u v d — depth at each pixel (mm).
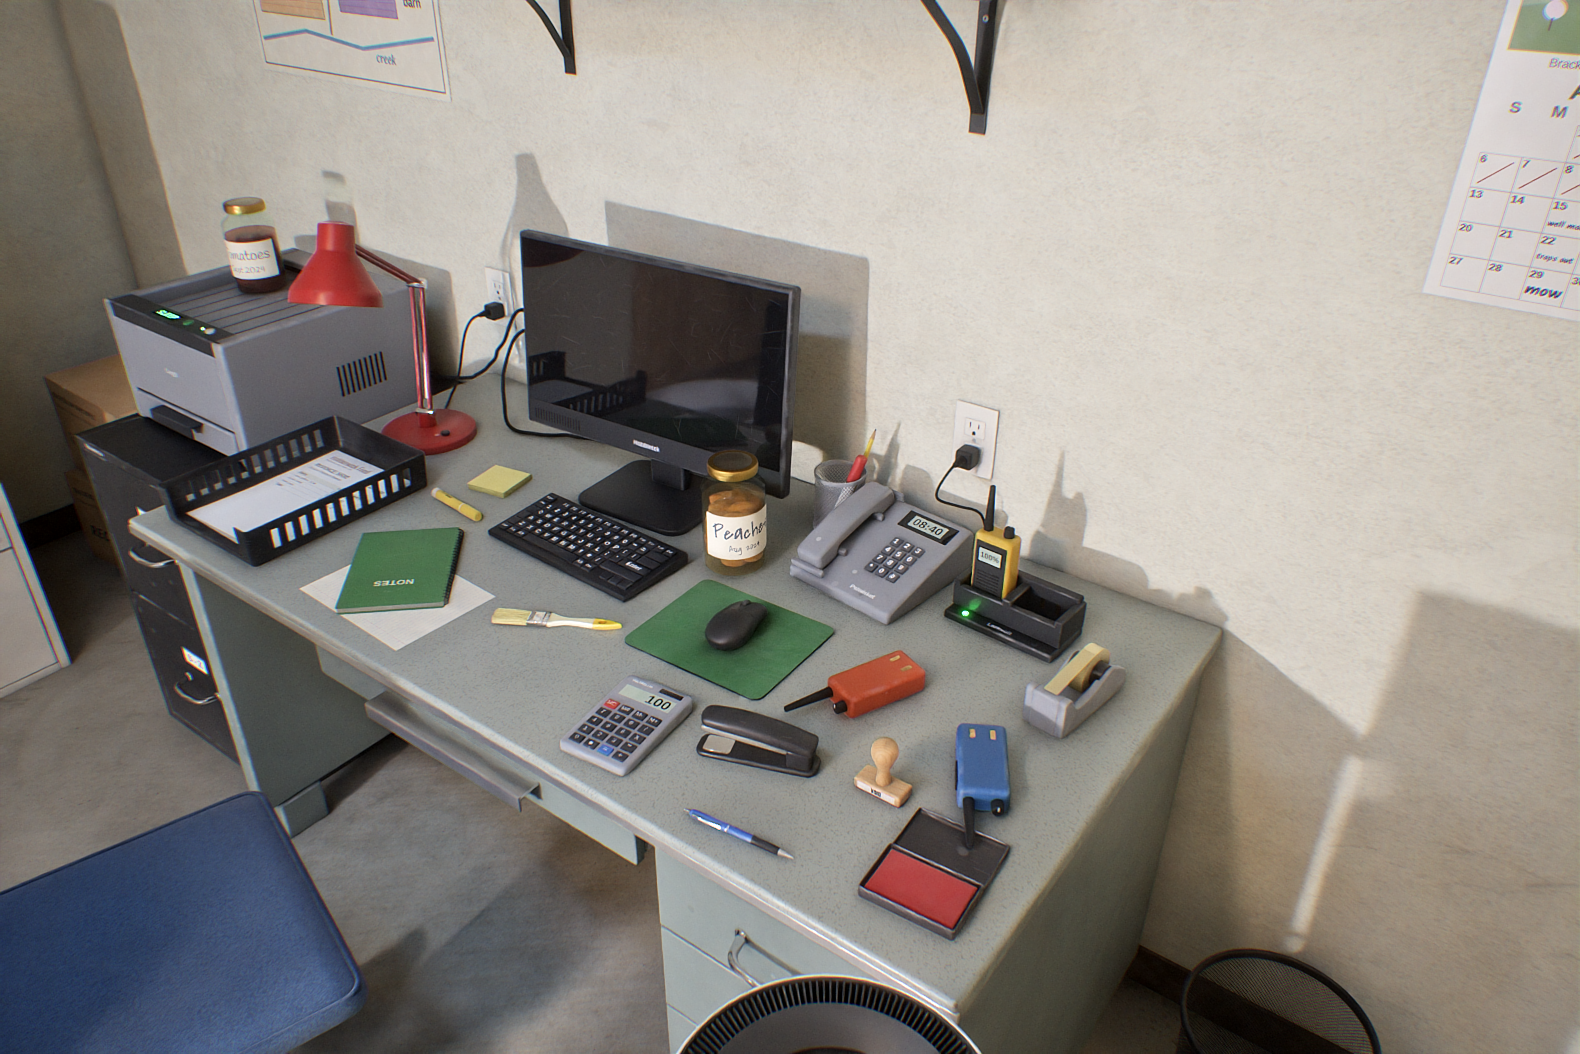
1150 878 1809
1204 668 1657
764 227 1807
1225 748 1691
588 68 1891
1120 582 1682
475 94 2077
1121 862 1571
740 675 1503
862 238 1706
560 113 1970
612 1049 1872
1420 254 1275
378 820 2310
